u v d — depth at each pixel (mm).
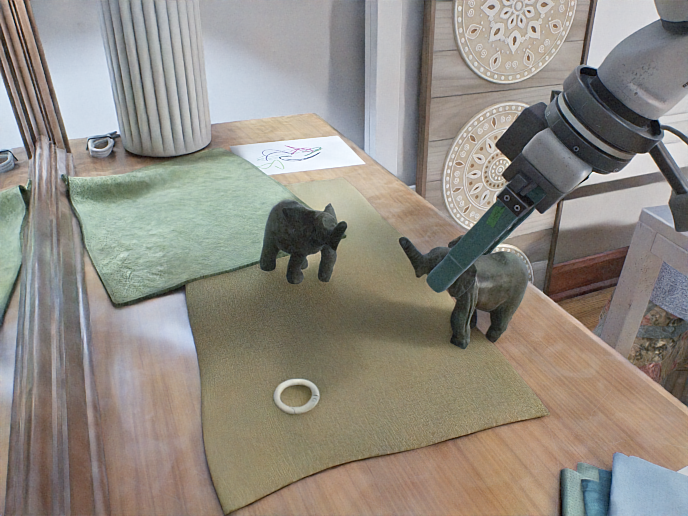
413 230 675
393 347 490
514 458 397
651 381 470
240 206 705
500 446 405
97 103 1149
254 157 859
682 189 359
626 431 419
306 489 372
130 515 354
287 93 1297
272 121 1005
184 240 628
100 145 889
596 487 366
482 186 1454
